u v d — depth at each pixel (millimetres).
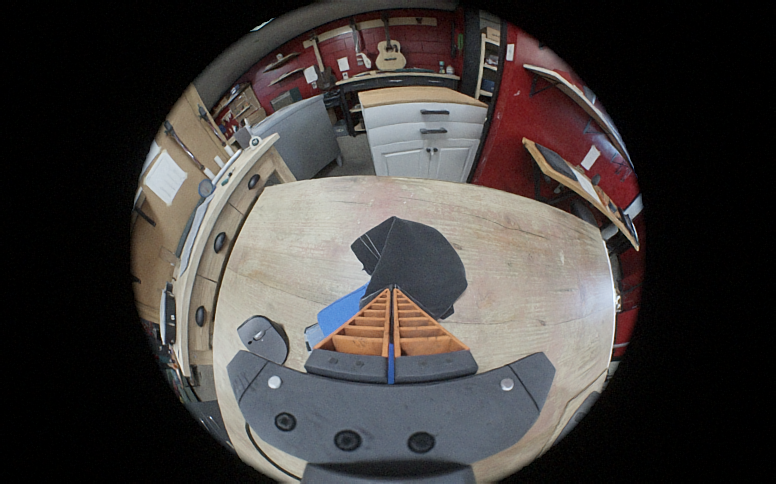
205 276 327
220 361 171
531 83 212
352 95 1543
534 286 199
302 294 241
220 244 395
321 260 265
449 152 885
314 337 176
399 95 602
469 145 829
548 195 822
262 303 239
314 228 297
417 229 241
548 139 445
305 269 261
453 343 69
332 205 317
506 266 223
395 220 236
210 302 337
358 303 199
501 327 184
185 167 254
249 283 260
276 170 684
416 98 546
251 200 553
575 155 385
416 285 202
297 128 863
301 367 186
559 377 100
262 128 626
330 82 1252
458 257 224
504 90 363
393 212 291
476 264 233
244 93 950
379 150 817
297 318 223
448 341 72
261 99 1269
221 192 385
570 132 288
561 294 177
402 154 870
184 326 165
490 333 184
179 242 313
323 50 746
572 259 198
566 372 96
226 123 1400
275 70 826
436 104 567
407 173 1024
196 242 285
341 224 293
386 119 638
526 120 432
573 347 117
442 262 215
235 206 465
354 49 811
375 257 237
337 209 310
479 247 244
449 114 623
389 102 547
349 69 1132
